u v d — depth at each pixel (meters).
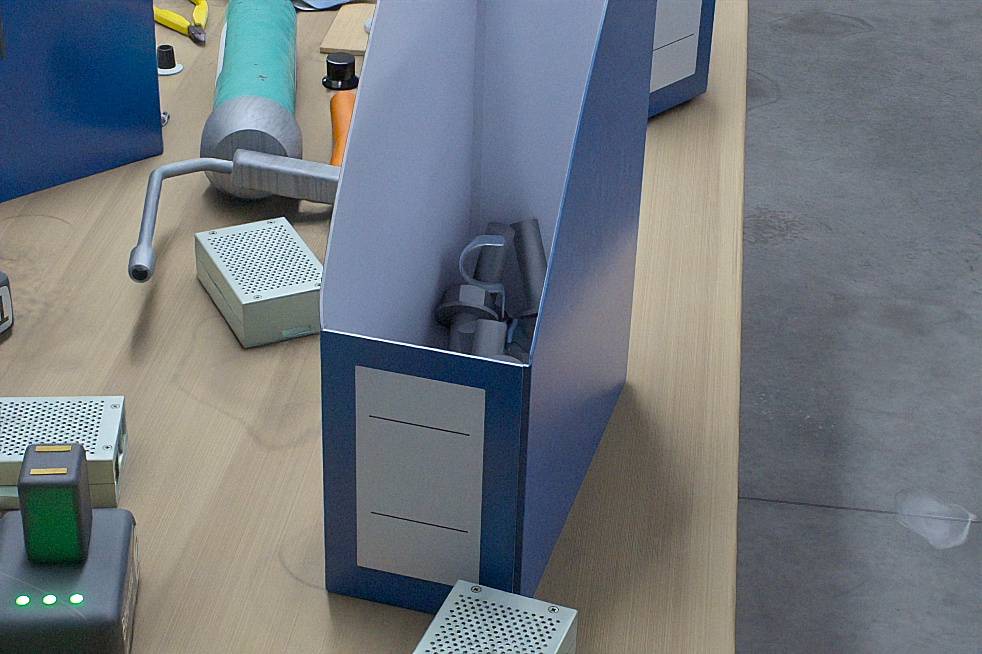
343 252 0.857
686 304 1.165
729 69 1.489
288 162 1.227
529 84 1.006
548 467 0.893
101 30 1.246
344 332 0.832
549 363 0.850
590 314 0.931
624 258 1.003
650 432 1.041
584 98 0.823
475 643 0.836
